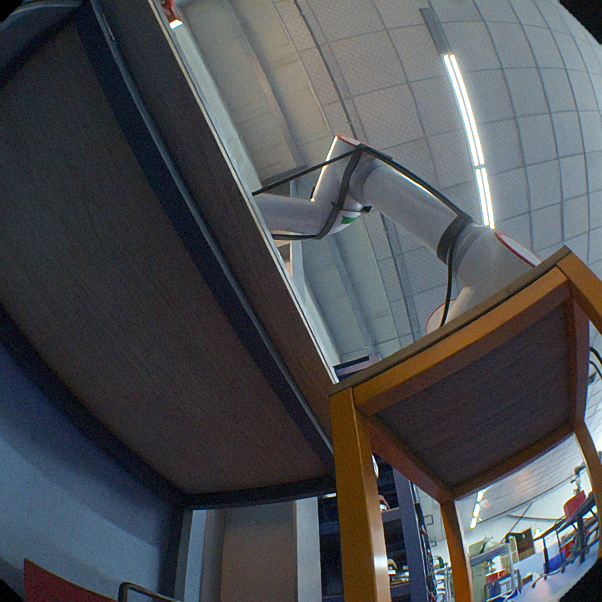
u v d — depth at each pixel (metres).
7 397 0.495
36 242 0.435
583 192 3.364
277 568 0.841
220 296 0.458
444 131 3.157
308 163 3.643
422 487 0.524
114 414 0.654
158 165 0.360
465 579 0.419
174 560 0.678
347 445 0.352
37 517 0.430
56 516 0.479
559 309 0.353
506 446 0.526
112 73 0.292
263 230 0.456
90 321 0.518
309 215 0.786
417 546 1.054
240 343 0.541
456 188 3.510
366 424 0.390
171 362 0.565
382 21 2.514
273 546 0.911
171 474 0.788
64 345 0.549
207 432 0.674
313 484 0.765
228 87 3.152
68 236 0.434
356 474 0.319
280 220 0.762
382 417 0.447
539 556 7.715
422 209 0.604
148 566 0.638
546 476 8.405
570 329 0.354
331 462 0.686
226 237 0.445
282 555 0.876
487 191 3.318
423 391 0.420
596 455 0.401
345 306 4.678
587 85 2.423
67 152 0.366
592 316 0.261
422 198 0.612
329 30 2.613
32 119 0.330
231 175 0.400
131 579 0.559
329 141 3.503
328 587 1.469
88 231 0.432
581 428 0.468
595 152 2.989
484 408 0.450
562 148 3.076
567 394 0.456
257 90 3.183
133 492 0.736
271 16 2.698
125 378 0.590
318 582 0.823
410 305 4.373
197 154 0.384
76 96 0.324
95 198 0.406
